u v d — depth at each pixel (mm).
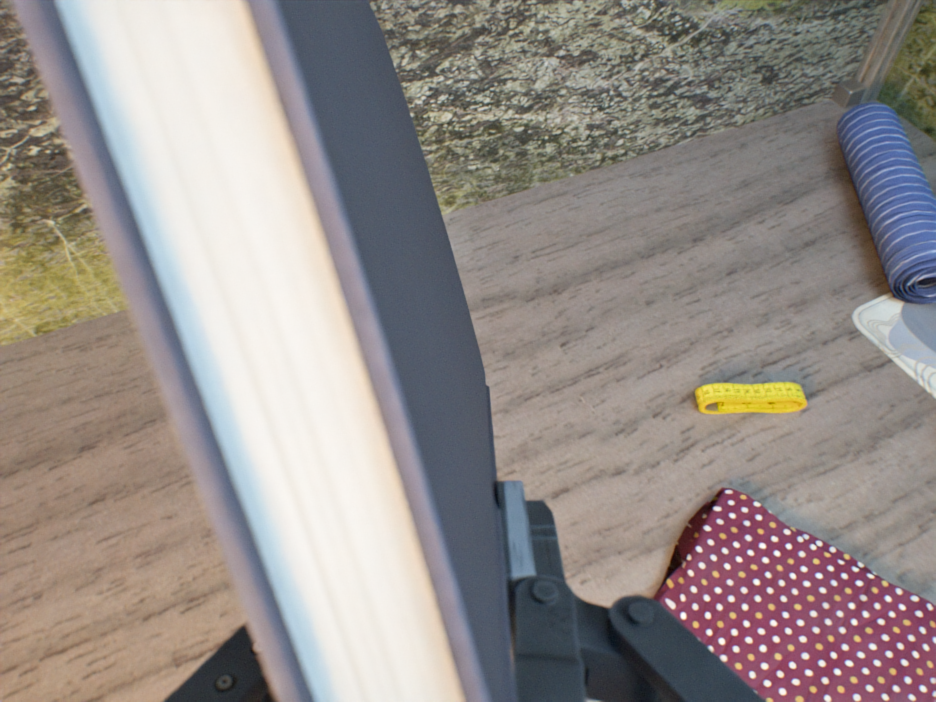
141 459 688
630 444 695
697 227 887
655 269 843
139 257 73
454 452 109
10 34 573
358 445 78
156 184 74
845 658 555
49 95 70
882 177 847
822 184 937
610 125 914
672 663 133
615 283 829
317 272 75
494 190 911
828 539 634
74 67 71
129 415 719
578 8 771
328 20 107
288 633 82
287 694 80
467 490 113
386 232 100
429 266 158
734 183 940
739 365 754
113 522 648
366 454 79
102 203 71
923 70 978
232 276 76
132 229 73
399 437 75
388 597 81
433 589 78
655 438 699
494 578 121
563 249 865
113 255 72
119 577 616
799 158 972
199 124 73
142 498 662
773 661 554
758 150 983
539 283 830
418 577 81
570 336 780
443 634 79
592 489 665
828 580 595
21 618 595
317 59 84
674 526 642
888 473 674
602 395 731
